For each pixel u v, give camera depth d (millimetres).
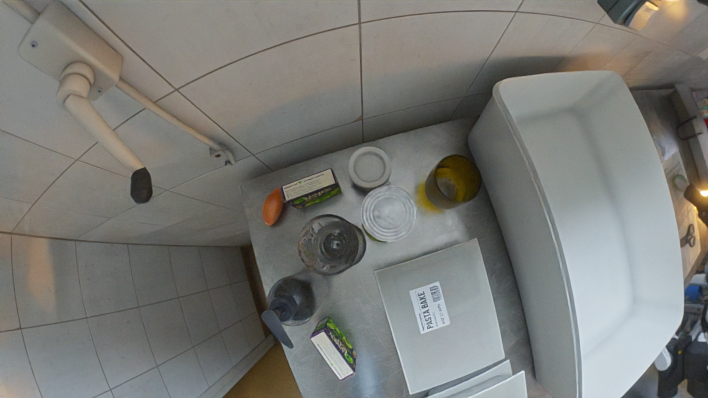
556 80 308
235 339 986
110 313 425
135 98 158
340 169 433
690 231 383
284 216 422
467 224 413
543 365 325
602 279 382
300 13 167
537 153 429
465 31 231
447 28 223
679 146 435
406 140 439
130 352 436
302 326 391
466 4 189
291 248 413
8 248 161
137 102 176
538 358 342
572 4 178
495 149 343
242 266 1320
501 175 351
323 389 371
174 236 690
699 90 552
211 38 156
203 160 341
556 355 282
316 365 379
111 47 106
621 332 332
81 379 244
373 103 352
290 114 314
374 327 389
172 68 164
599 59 312
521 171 294
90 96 112
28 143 106
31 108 84
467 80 344
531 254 323
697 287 1013
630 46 254
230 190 500
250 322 1181
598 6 170
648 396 725
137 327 502
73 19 60
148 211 430
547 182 419
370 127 429
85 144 176
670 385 320
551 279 281
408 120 443
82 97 90
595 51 284
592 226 402
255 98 256
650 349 228
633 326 318
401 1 178
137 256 599
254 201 427
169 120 210
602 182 417
